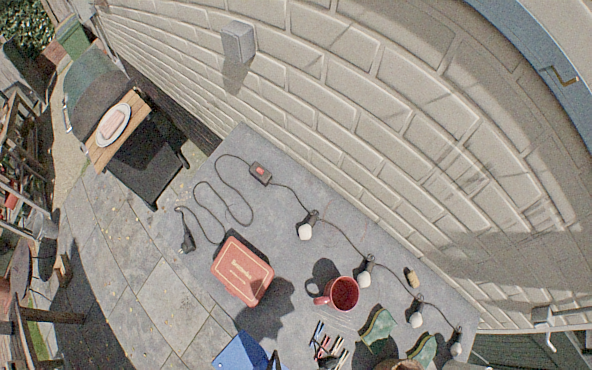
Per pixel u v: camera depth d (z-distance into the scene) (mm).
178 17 552
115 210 1497
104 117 764
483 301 468
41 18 1961
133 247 1387
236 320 525
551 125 125
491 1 110
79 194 1537
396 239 629
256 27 411
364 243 617
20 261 783
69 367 866
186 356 1121
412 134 347
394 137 385
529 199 208
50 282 1135
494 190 268
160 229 614
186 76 848
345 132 476
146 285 1285
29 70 1730
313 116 515
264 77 527
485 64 174
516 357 531
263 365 1025
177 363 1093
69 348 939
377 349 472
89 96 657
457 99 240
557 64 78
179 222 627
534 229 219
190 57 703
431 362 462
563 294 178
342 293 555
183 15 525
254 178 693
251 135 761
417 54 245
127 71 1842
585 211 103
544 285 231
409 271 574
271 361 328
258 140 753
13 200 878
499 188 258
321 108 473
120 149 973
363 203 629
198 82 810
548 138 138
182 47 678
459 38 184
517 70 140
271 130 701
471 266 431
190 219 632
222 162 715
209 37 538
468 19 157
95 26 1305
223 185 681
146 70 1251
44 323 948
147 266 1341
